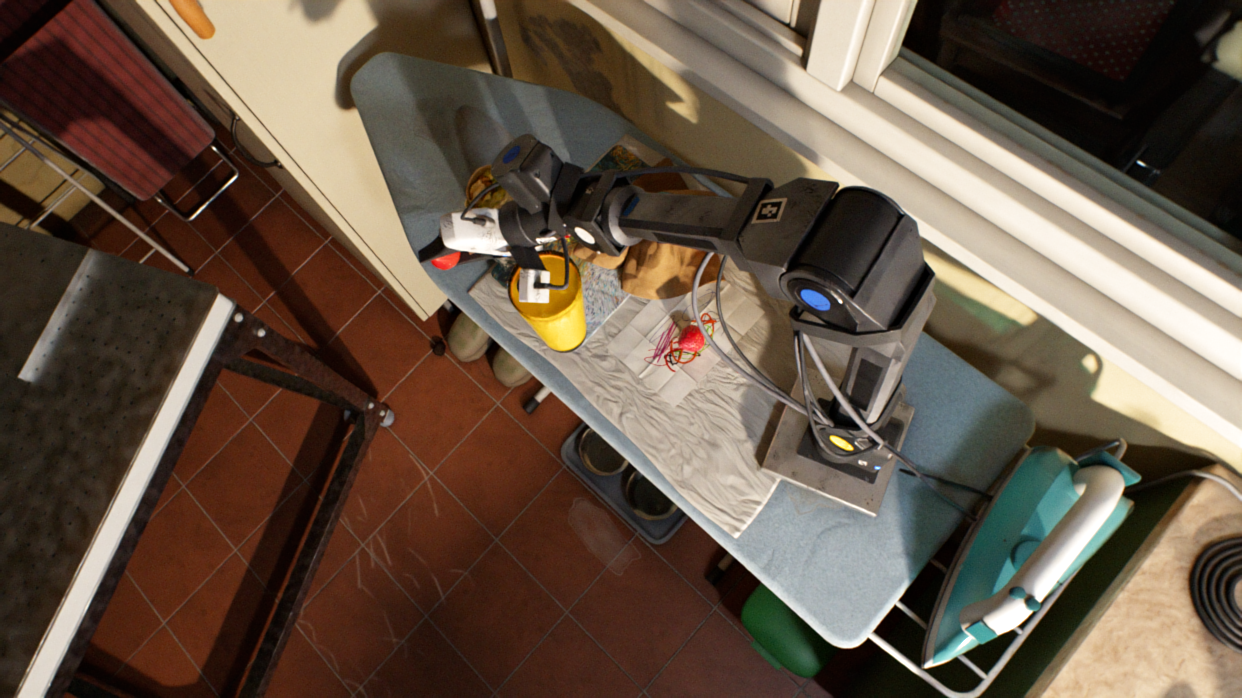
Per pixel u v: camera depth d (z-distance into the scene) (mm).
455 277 1047
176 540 1935
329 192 1383
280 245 2168
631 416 948
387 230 1580
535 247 820
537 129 1103
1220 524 797
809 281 510
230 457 1985
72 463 1146
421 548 1835
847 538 867
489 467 1873
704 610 1696
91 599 1131
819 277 501
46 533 1116
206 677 1815
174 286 1219
